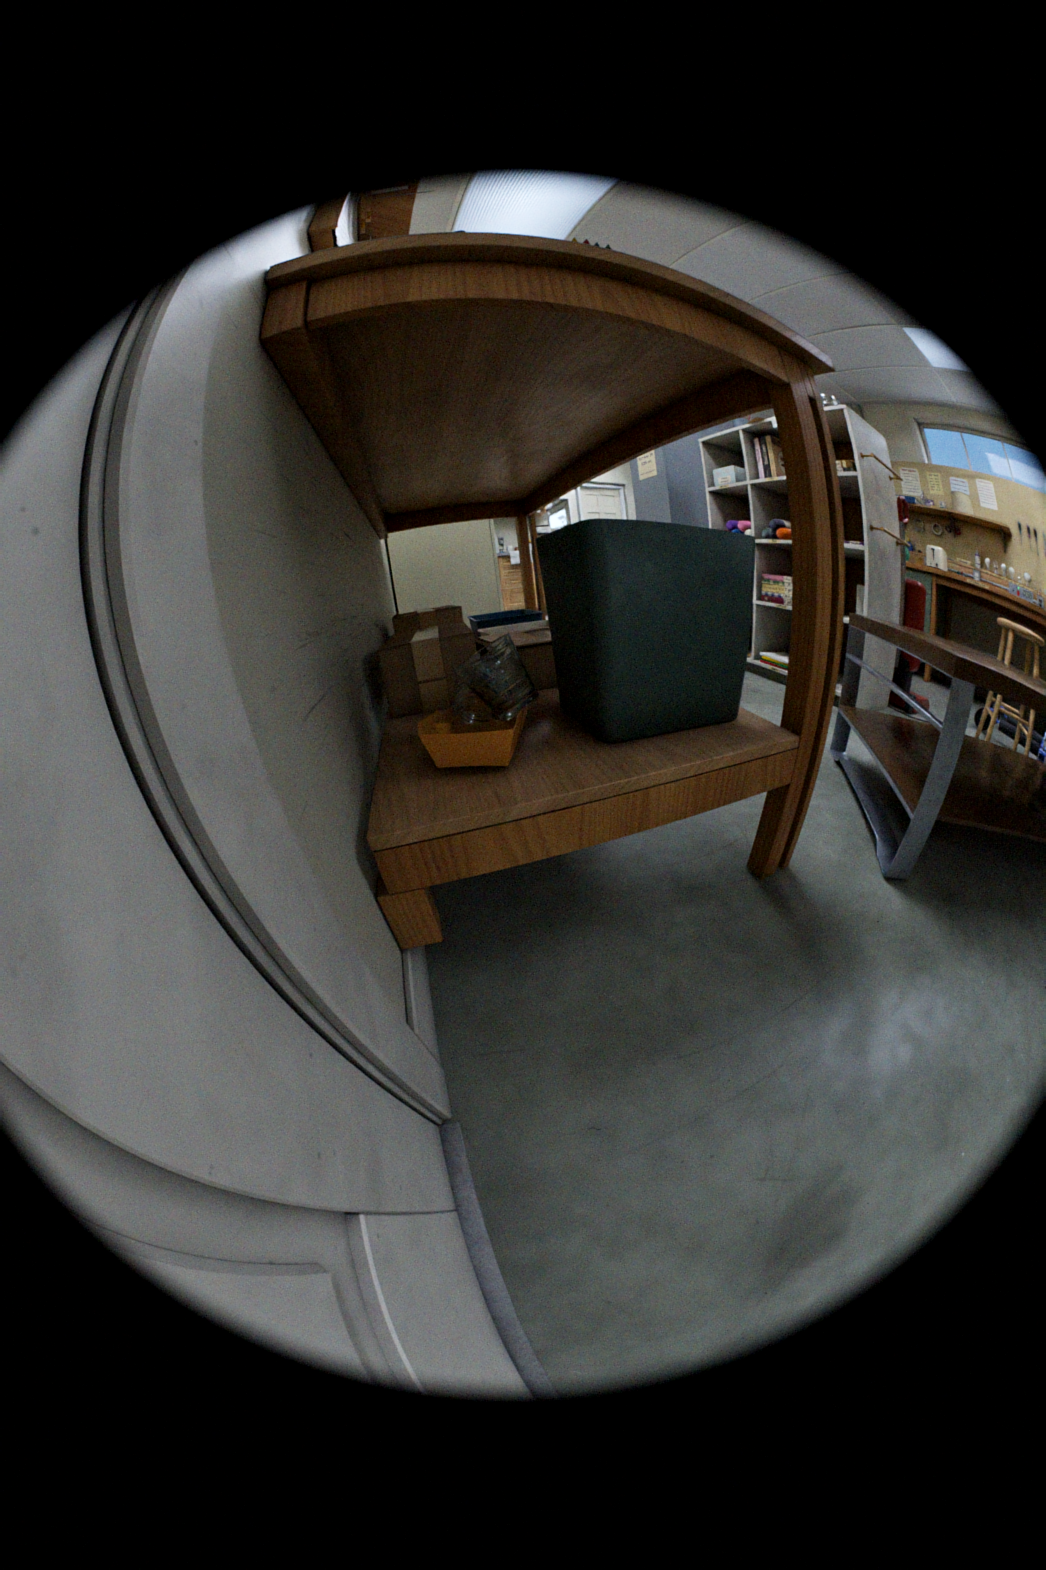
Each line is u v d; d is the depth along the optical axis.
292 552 0.281
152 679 0.089
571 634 0.472
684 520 1.902
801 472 0.275
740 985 0.425
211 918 0.120
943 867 0.455
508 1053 0.401
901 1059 0.224
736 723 0.499
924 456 0.868
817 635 0.374
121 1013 0.054
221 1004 0.105
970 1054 0.144
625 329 0.221
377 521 1.006
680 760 0.421
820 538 0.309
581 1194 0.232
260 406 0.155
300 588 0.306
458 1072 0.381
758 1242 0.114
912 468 1.075
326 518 0.421
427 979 0.497
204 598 0.121
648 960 0.496
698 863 0.651
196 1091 0.067
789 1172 0.180
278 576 0.247
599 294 0.134
